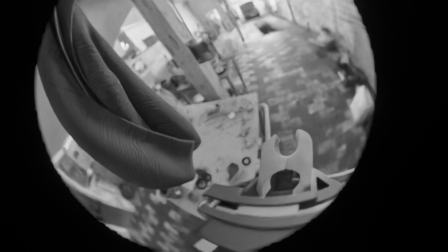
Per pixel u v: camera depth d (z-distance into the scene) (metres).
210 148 0.471
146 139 0.167
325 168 0.290
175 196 0.284
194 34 6.064
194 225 0.444
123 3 0.402
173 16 0.518
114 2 0.319
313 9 1.191
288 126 0.985
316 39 1.220
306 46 1.649
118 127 0.129
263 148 0.082
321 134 0.587
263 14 7.119
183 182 0.175
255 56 2.637
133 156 0.123
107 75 0.122
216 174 0.345
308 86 1.112
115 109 0.131
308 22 1.705
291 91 1.291
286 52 1.984
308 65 1.330
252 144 0.376
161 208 0.738
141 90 0.194
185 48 0.569
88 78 0.100
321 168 0.332
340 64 0.634
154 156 0.160
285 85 1.442
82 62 0.087
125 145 0.123
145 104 0.194
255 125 0.437
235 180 0.287
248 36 4.204
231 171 0.327
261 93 1.657
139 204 0.802
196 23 6.499
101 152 0.081
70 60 0.076
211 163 0.401
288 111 1.123
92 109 0.097
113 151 0.098
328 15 0.740
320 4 0.796
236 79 2.358
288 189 0.415
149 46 3.333
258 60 2.420
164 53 3.796
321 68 1.069
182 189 0.333
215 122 0.589
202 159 0.439
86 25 0.093
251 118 0.474
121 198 0.753
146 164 0.134
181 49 0.580
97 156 0.075
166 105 0.239
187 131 0.252
